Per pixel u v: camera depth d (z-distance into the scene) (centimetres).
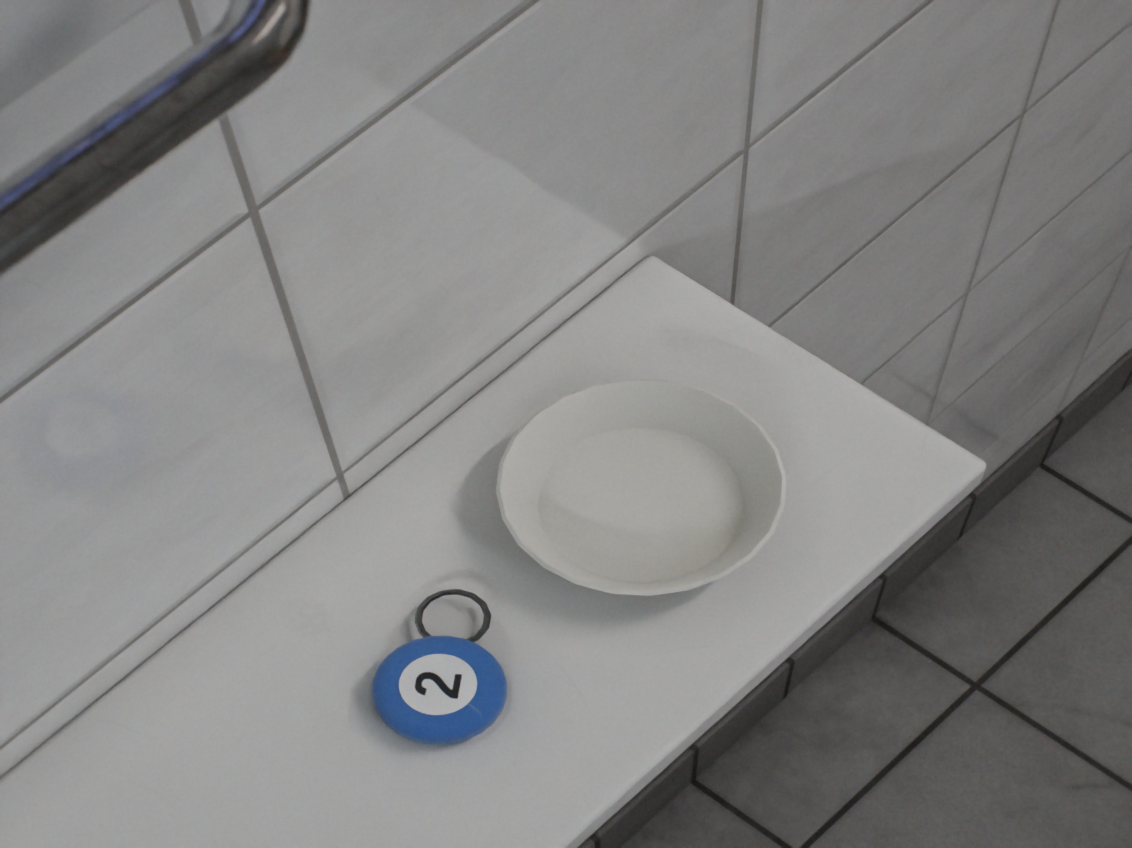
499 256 75.9
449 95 64.9
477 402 83.0
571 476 81.2
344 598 79.6
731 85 79.8
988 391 152.4
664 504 80.7
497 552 80.3
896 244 110.0
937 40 92.5
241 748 77.1
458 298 75.9
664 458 81.5
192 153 57.0
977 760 176.4
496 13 63.4
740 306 99.1
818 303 107.6
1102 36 109.9
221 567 77.8
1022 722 177.7
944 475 81.3
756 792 175.6
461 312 77.0
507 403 83.0
